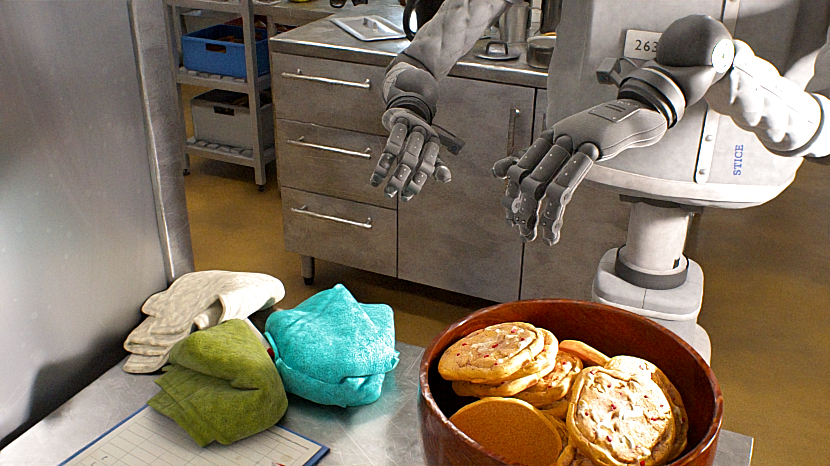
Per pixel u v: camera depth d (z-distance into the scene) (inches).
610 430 28.08
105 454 33.98
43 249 35.64
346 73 96.67
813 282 118.39
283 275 118.35
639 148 48.91
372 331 38.67
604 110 29.64
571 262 94.32
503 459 25.64
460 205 97.49
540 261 96.00
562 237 93.49
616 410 28.62
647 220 54.68
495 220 96.31
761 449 86.28
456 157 95.05
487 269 99.60
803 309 111.68
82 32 35.21
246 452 34.24
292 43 98.04
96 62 36.29
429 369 30.99
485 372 29.27
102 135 37.52
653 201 53.73
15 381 35.64
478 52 92.37
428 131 39.88
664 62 30.99
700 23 30.23
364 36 99.89
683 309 54.71
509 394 30.25
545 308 34.48
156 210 42.76
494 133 91.75
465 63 89.82
